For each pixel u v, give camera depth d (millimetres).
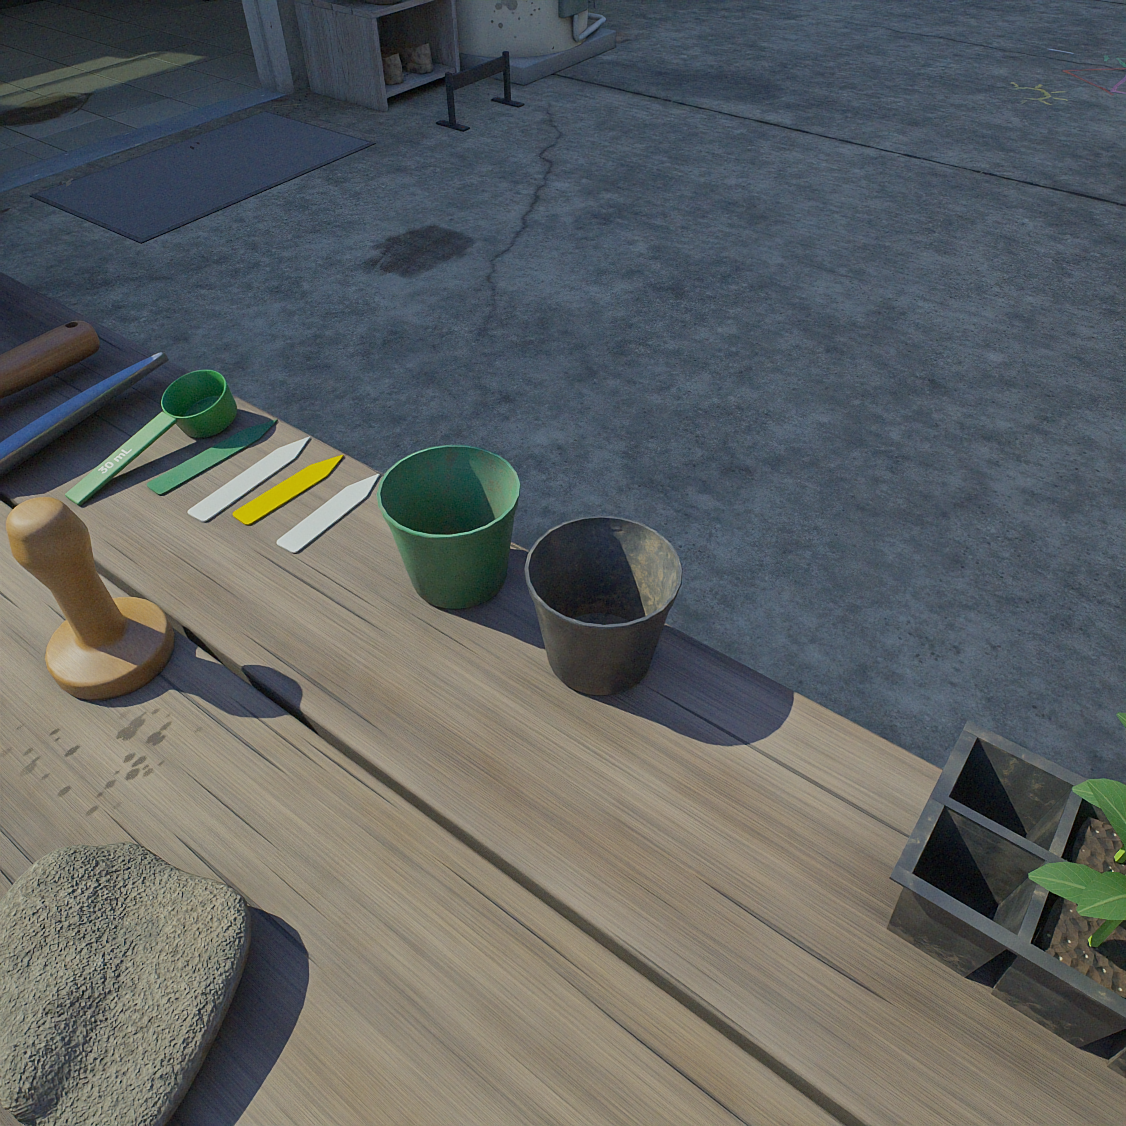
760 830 396
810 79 2585
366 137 2260
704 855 388
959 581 1127
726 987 348
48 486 570
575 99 2465
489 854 396
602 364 1494
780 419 1379
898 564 1150
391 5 2270
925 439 1341
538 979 351
